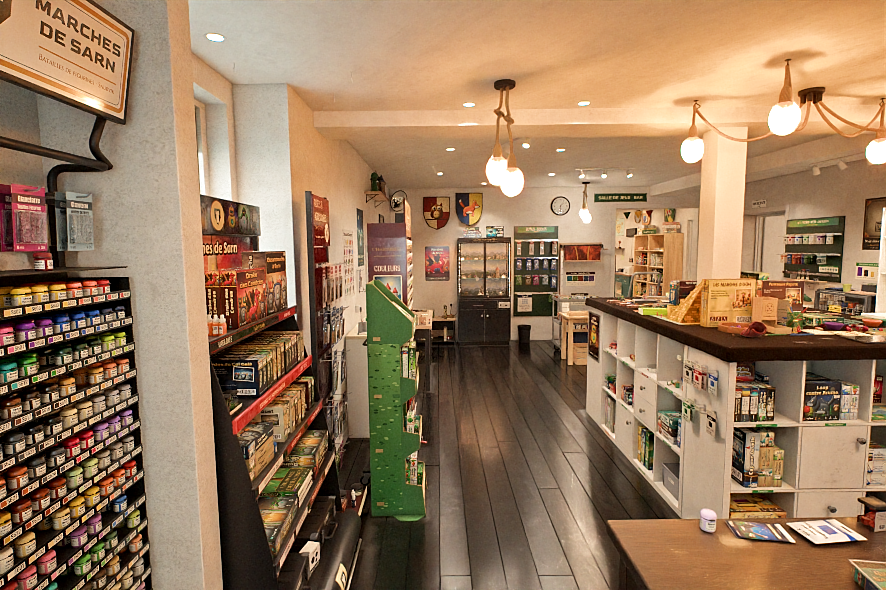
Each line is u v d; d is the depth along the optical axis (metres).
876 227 5.470
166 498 1.440
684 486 2.846
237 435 1.720
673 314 3.225
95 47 1.143
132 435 1.366
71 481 1.145
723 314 2.933
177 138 1.345
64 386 1.124
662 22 1.928
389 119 3.148
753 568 0.972
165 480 1.434
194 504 1.442
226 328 1.697
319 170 3.293
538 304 8.242
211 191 2.571
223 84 2.493
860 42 2.144
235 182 2.627
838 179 5.981
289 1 1.729
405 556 2.565
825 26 1.980
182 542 1.453
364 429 4.148
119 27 1.210
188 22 1.412
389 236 3.143
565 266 8.195
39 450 1.031
